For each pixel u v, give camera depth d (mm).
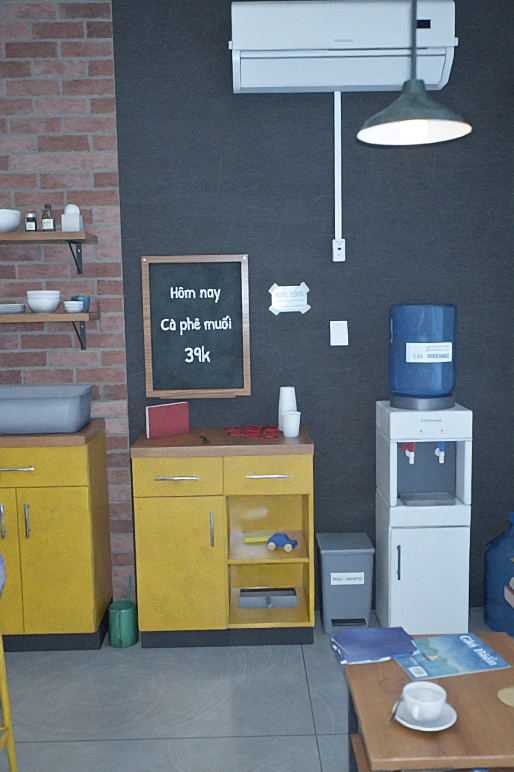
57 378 3282
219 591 2987
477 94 3159
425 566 2999
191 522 2952
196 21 3110
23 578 2969
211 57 3128
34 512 2937
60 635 3072
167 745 2416
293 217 3211
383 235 3225
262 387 3297
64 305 3027
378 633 2202
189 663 2953
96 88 3138
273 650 3047
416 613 3022
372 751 1664
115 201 3194
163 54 3124
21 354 3266
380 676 1989
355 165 3188
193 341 3257
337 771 2268
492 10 3120
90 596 2981
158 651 3058
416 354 2924
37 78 3133
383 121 1677
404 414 2924
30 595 2977
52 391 3236
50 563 2963
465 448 2947
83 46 3118
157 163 3176
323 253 3230
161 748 2401
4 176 3176
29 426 2940
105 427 3310
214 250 3223
